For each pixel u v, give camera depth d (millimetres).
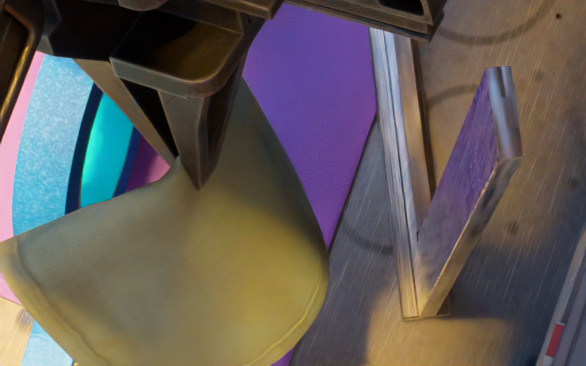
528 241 589
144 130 398
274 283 460
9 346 576
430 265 530
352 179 595
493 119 391
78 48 361
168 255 421
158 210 406
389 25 327
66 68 504
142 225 408
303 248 473
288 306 469
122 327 438
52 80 502
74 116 499
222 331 458
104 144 578
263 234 449
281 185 466
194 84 333
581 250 509
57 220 413
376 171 597
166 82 337
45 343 574
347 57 609
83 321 428
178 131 387
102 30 368
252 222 443
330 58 609
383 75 601
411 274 578
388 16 324
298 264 470
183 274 431
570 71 610
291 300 469
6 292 579
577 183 596
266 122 496
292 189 481
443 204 488
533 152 600
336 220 588
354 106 602
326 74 606
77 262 410
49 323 423
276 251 457
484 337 577
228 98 401
